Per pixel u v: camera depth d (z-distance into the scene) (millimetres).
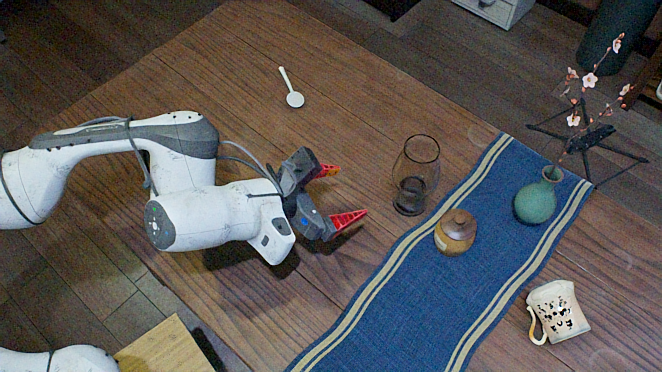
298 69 1288
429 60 2335
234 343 934
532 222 1012
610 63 2206
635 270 1001
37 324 1712
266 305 971
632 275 996
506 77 2277
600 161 2039
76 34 2445
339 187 1106
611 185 1980
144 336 1112
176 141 748
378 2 2413
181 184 773
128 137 748
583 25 2446
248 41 1342
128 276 1800
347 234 1048
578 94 2224
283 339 938
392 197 1092
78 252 1849
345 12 2508
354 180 1115
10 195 719
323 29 1363
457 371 904
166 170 766
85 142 739
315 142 1169
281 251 767
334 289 987
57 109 2202
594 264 1009
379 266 1009
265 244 780
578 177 1112
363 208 1079
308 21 1380
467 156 1146
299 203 827
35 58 2364
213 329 948
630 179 1994
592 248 1027
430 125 1193
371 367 910
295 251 1029
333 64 1296
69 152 737
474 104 2197
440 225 971
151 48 2390
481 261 1014
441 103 1227
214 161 806
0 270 1814
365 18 2486
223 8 1411
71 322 1715
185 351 1095
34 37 2438
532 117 2158
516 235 1043
